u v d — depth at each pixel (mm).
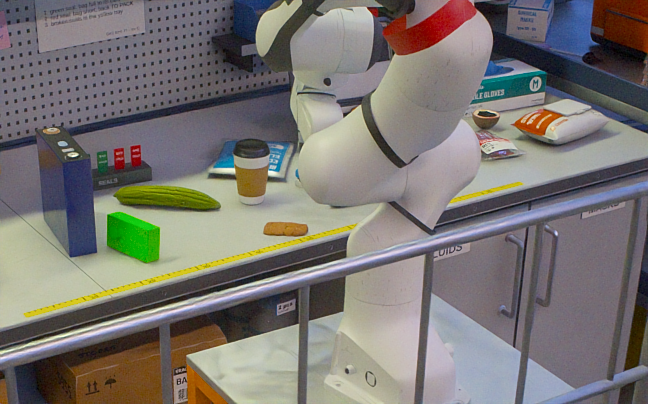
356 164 1605
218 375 1860
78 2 2471
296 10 1678
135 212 2218
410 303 1754
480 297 2443
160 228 2158
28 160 2443
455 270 2371
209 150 2476
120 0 2517
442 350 1768
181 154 2458
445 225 2302
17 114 2519
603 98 2695
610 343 2740
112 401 2238
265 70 2785
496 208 2303
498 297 2471
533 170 2385
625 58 2936
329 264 724
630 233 849
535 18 3019
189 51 2661
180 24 2619
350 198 1648
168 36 2617
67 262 2048
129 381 2235
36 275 2009
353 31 1764
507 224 778
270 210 2220
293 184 2322
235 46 2605
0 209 2239
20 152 2482
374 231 1720
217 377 1855
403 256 744
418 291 1758
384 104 1536
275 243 2103
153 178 2353
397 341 1748
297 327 1983
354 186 1628
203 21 2644
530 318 832
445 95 1463
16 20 2422
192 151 2472
